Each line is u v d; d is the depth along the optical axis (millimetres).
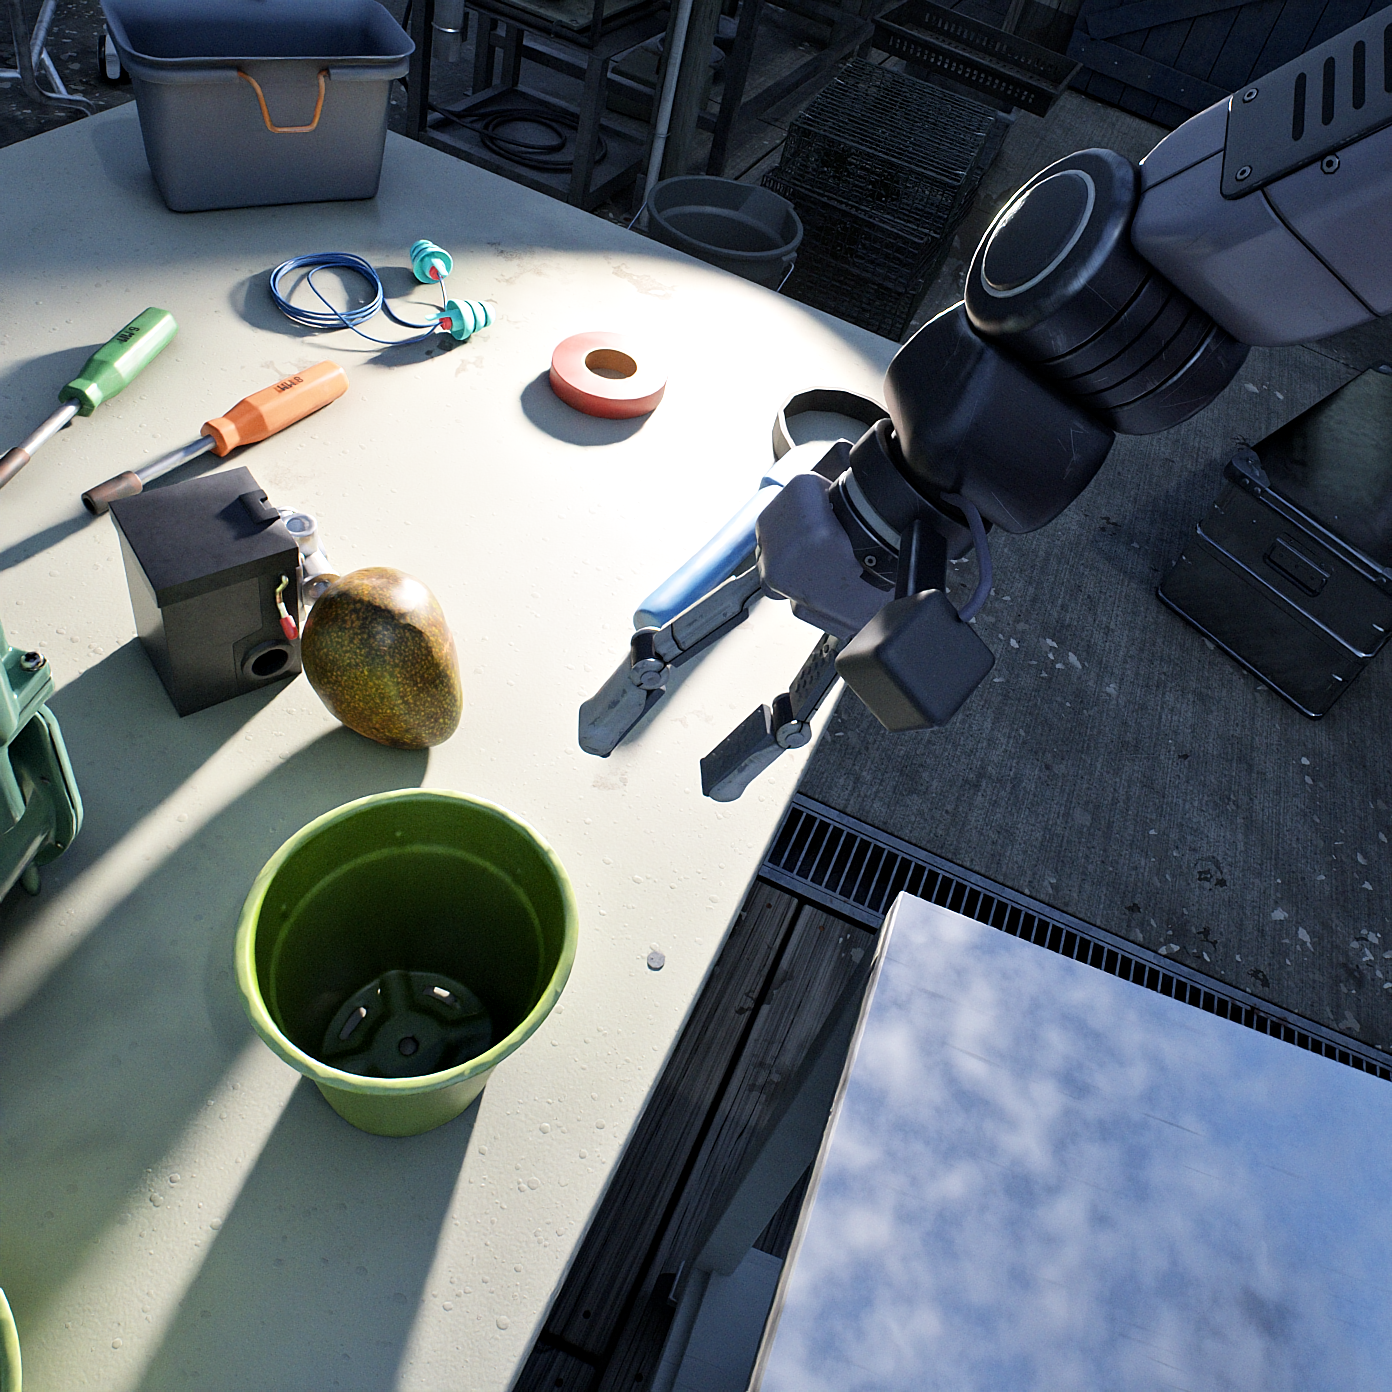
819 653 366
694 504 779
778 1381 444
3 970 441
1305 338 267
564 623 668
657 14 2678
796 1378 446
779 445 838
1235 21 4265
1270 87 250
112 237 816
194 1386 362
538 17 2461
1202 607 2182
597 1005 506
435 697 552
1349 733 2102
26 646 552
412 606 548
